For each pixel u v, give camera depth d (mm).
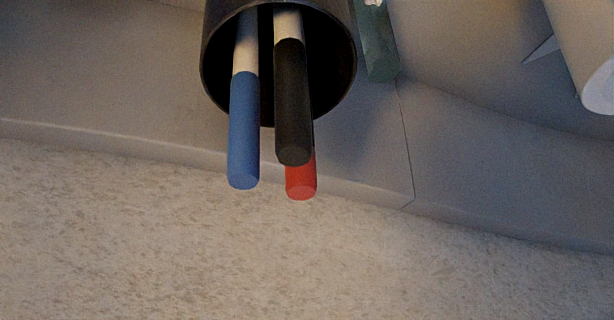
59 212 193
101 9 212
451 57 232
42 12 204
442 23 209
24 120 180
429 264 234
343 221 228
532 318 241
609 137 289
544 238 253
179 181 212
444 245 242
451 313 226
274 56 132
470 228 253
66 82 192
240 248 208
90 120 188
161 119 197
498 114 270
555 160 269
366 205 236
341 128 222
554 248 269
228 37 187
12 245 182
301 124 116
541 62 226
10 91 184
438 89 260
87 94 192
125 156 210
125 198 203
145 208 203
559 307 250
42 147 201
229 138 141
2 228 183
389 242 231
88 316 180
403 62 244
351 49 138
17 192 191
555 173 264
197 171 217
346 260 220
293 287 208
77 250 189
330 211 228
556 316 247
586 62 122
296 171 138
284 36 130
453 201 227
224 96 174
